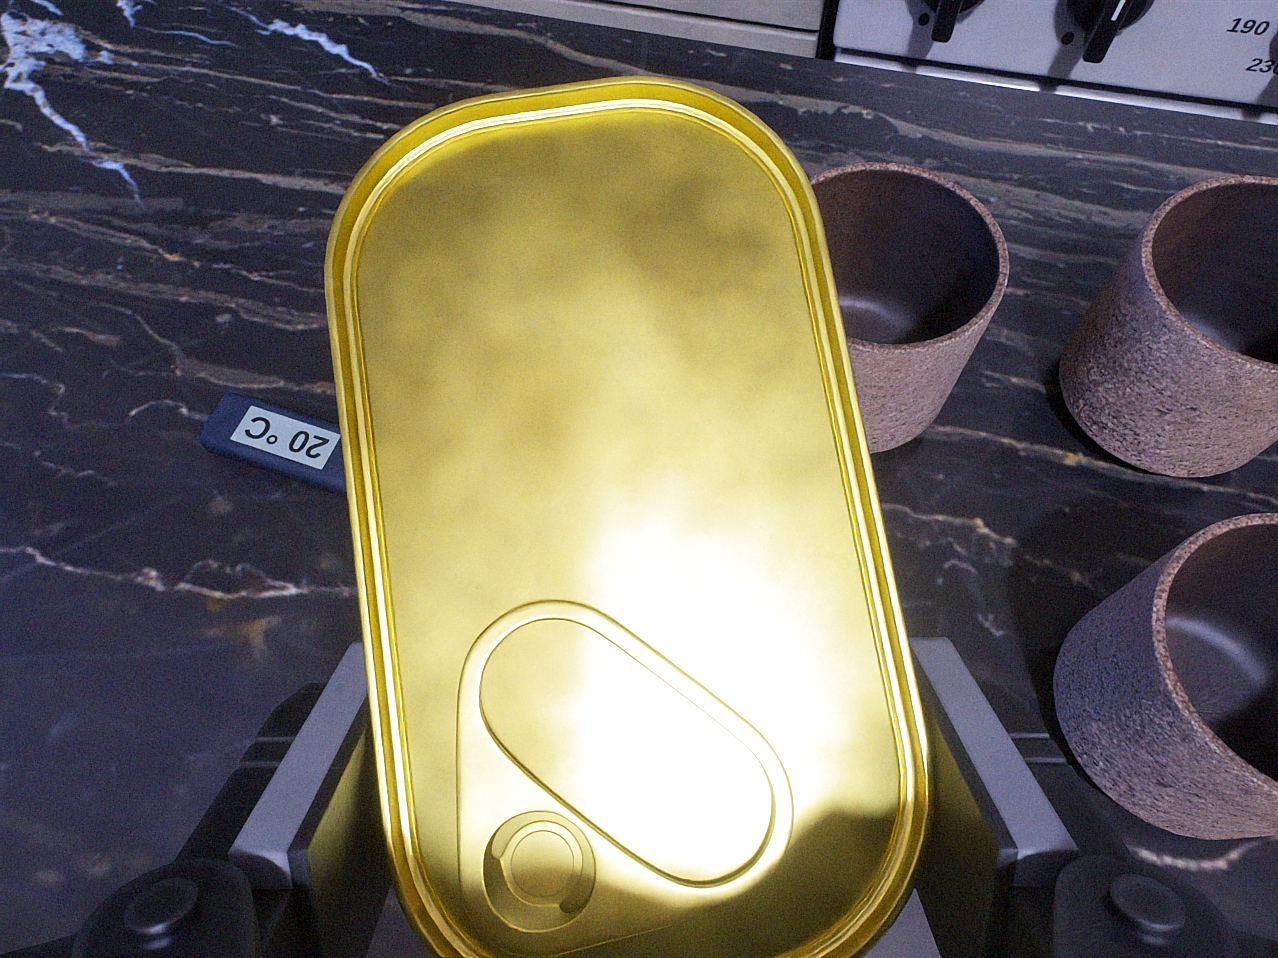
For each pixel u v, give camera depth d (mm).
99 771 307
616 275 104
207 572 338
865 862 93
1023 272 385
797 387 102
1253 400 278
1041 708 304
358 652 105
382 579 98
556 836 93
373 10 477
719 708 94
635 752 95
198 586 335
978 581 324
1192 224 314
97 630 329
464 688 94
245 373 377
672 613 97
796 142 424
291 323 388
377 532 99
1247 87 503
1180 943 65
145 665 323
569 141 106
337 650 322
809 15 563
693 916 91
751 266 104
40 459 362
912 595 323
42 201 425
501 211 105
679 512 99
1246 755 283
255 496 351
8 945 284
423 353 102
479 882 91
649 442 100
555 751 95
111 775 306
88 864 294
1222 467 321
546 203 105
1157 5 476
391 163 105
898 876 92
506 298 103
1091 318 322
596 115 107
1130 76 514
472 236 104
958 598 322
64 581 338
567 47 459
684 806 94
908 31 525
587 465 100
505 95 104
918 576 326
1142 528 331
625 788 94
